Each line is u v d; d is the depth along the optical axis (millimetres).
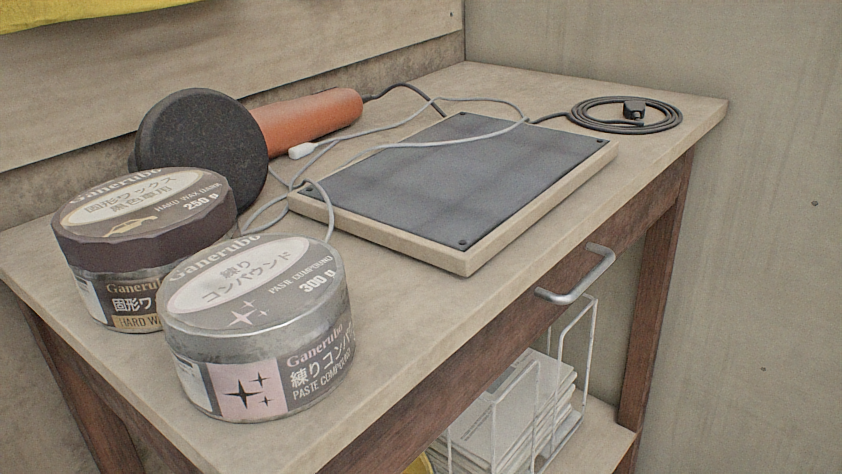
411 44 977
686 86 877
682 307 1034
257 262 397
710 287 984
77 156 649
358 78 929
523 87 946
